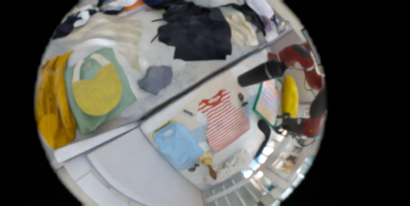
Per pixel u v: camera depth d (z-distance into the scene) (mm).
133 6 316
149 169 248
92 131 179
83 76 186
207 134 372
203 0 298
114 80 249
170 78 346
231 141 369
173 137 340
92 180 58
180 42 350
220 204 205
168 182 261
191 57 352
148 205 101
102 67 224
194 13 342
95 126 192
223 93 379
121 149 210
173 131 343
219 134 372
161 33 331
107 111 216
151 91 326
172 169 374
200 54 350
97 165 99
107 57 236
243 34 330
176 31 355
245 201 133
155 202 125
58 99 85
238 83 372
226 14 316
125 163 183
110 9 244
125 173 153
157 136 343
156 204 119
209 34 349
